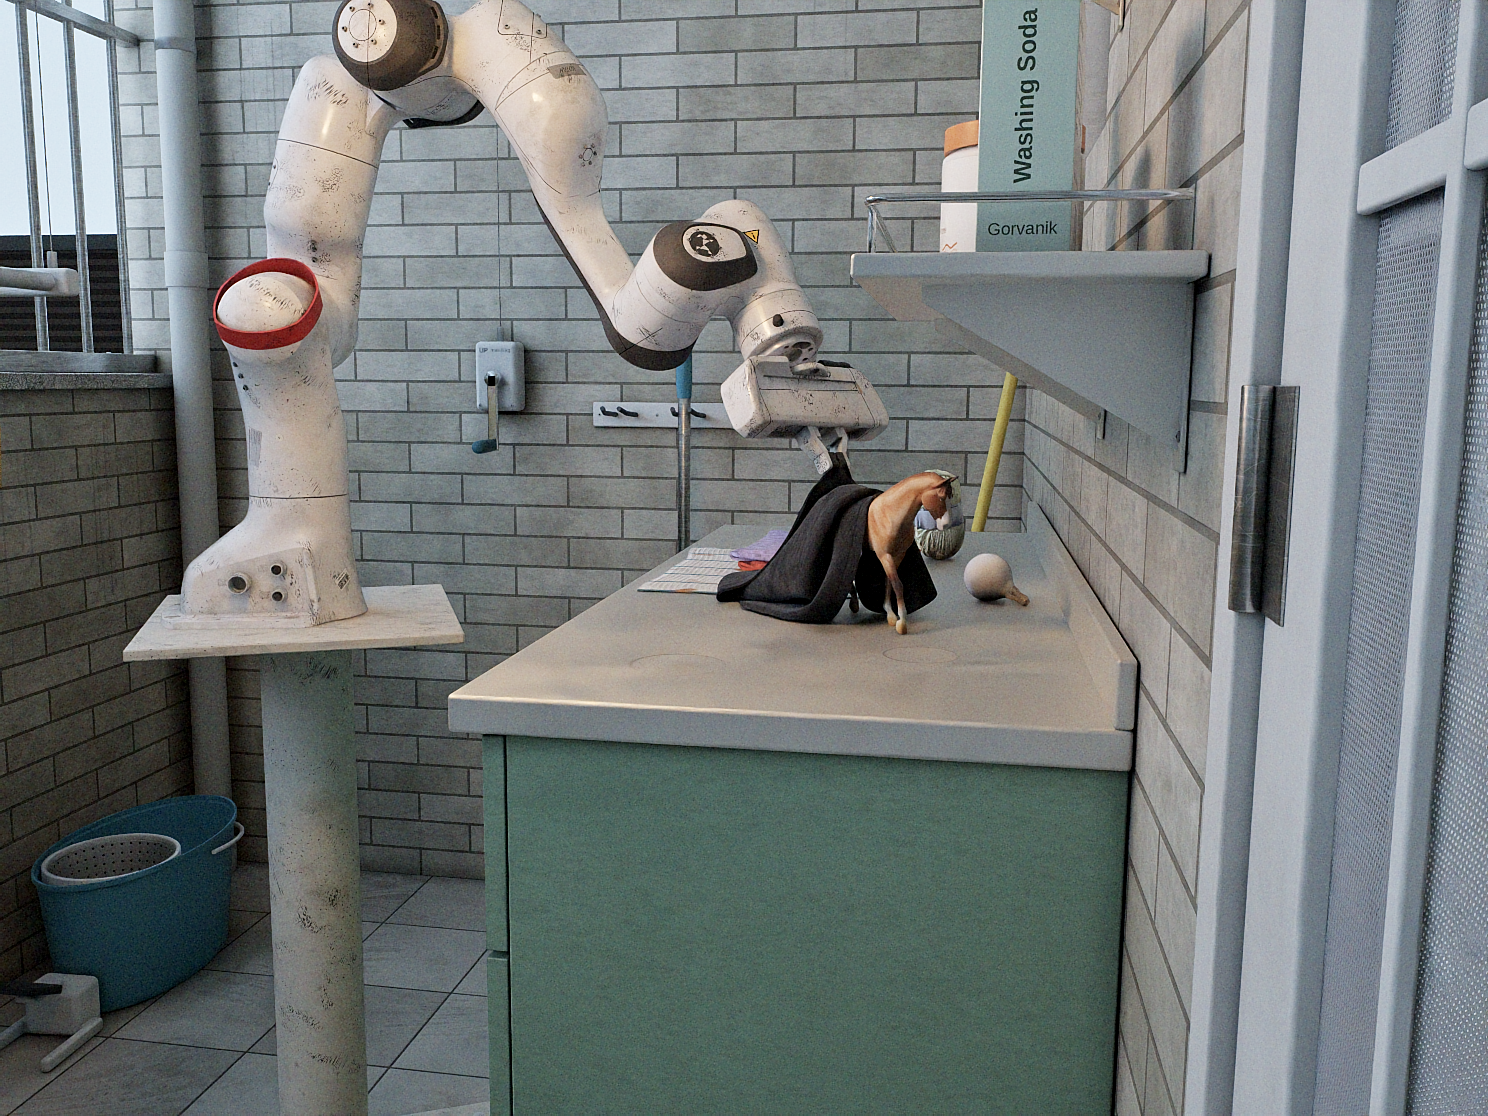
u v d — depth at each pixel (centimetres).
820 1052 94.9
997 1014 92.1
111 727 253.4
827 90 241.1
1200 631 65.8
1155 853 77.6
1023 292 72.3
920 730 89.0
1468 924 35.6
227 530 275.2
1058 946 90.6
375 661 273.3
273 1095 192.9
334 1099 151.4
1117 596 99.2
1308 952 49.1
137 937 217.6
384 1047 206.9
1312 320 49.6
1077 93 72.8
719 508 255.6
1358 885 48.4
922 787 90.8
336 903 148.8
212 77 261.9
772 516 254.0
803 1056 95.2
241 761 282.2
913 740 89.2
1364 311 45.6
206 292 263.6
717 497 255.4
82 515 243.0
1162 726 76.5
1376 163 43.1
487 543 265.2
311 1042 149.6
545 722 93.8
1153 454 83.3
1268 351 54.6
